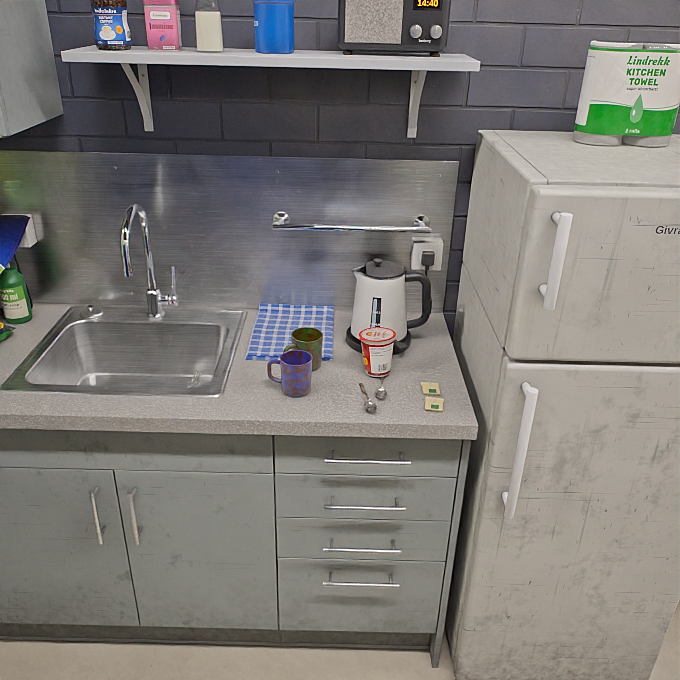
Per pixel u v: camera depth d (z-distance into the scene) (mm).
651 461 1480
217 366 1678
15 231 1806
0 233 1799
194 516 1662
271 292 1975
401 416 1499
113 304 1999
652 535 1584
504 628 1744
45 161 1799
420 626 1843
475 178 1735
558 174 1289
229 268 1940
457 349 1931
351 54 1559
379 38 1521
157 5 1480
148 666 1912
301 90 1713
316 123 1751
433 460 1571
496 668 1820
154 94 1722
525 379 1383
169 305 1999
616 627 1737
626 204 1206
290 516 1658
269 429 1485
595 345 1343
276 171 1804
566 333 1331
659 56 1458
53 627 1959
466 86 1704
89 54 1473
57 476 1606
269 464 1582
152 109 1739
